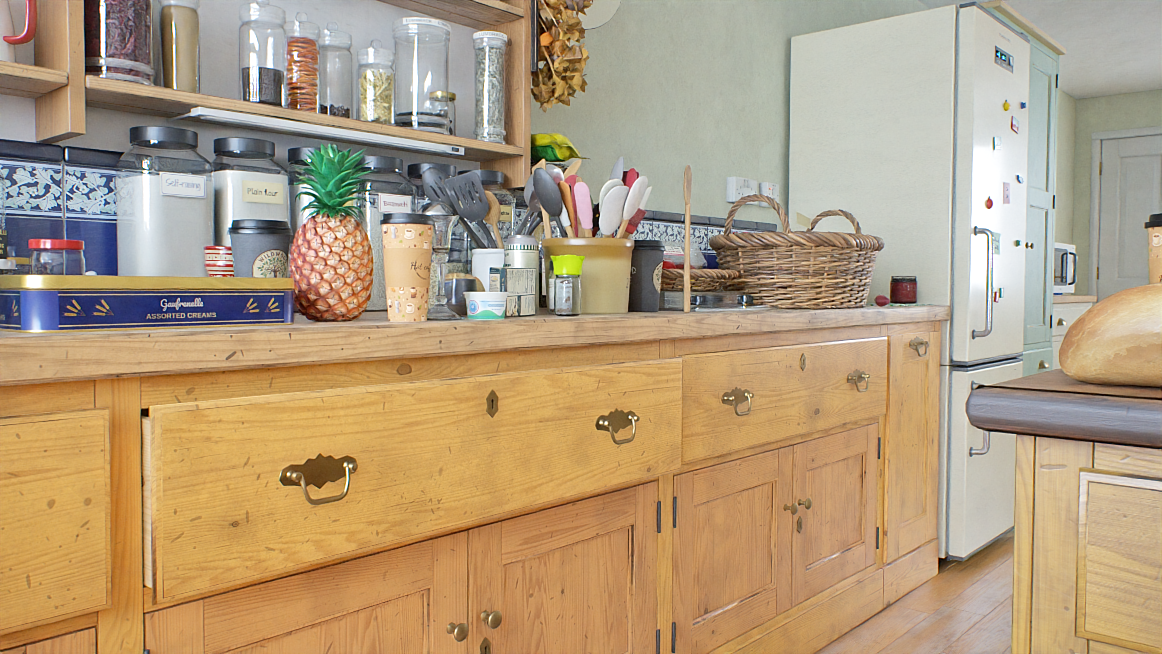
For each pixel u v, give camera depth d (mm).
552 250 1780
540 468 1469
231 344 1095
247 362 1112
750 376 2012
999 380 3175
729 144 3091
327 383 1229
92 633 1012
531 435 1452
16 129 1485
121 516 1032
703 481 1923
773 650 2143
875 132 3116
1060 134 6195
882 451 2612
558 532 1586
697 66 2936
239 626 1144
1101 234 6390
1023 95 3290
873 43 3113
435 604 1382
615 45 2623
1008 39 3144
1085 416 639
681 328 1798
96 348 981
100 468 989
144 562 1054
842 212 2670
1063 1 4275
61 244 1296
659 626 1818
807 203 3293
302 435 1143
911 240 3041
